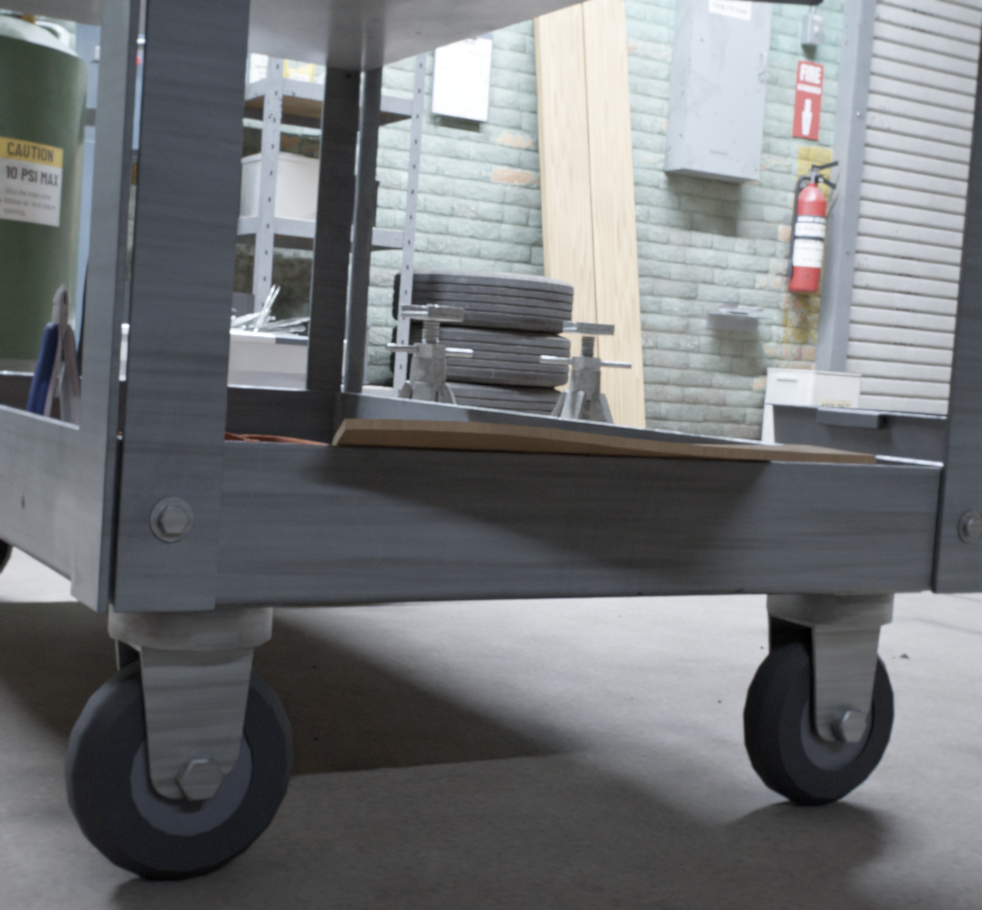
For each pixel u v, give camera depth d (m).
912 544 0.773
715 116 5.668
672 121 5.669
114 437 0.555
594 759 0.897
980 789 0.890
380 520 0.618
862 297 6.197
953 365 0.773
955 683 1.216
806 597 0.800
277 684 1.038
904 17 6.181
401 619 1.333
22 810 0.725
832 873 0.716
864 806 0.836
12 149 2.245
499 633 1.297
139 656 0.652
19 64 2.241
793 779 0.807
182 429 0.568
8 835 0.688
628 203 5.383
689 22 5.597
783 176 6.008
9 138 2.240
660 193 5.715
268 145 4.300
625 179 5.390
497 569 0.649
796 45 5.984
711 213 5.846
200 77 0.560
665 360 5.793
